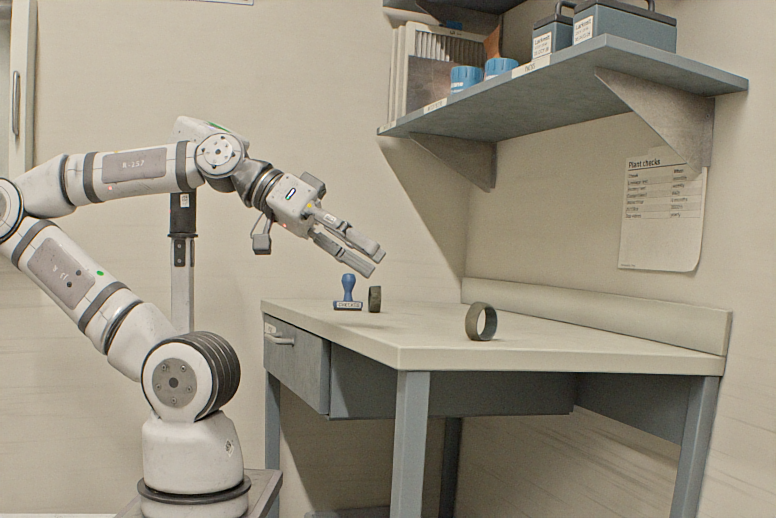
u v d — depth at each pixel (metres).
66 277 0.935
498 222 1.629
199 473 0.954
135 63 1.399
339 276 1.714
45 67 1.337
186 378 0.919
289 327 1.386
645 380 1.147
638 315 1.170
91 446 1.646
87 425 1.627
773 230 0.892
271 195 0.897
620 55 0.826
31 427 1.583
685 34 0.982
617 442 1.284
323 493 1.885
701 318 1.028
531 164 1.467
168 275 1.581
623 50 0.806
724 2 0.892
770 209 0.891
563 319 1.387
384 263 1.740
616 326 1.230
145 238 1.536
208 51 1.440
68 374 1.575
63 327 1.538
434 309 1.510
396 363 0.840
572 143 1.317
